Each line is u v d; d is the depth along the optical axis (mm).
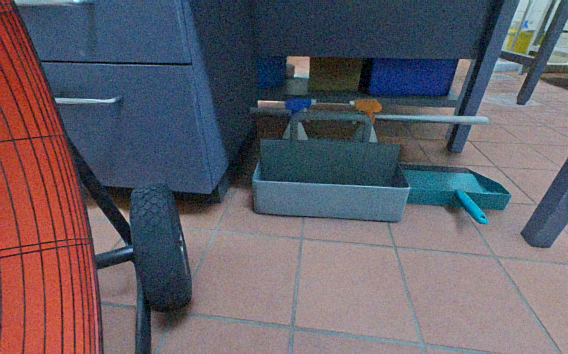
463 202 635
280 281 513
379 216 644
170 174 599
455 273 527
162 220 372
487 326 440
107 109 534
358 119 644
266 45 896
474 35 807
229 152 726
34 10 454
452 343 418
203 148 560
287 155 719
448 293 491
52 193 307
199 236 614
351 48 868
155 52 464
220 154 658
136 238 356
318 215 661
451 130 1041
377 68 1003
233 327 440
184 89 492
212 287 502
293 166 735
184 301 405
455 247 584
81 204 314
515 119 1242
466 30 803
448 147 975
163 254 358
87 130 567
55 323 281
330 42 867
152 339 424
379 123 1205
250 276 523
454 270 533
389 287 501
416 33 823
